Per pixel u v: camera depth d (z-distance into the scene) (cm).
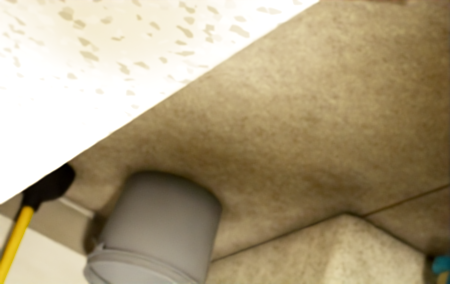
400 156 212.1
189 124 225.4
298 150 221.5
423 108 196.2
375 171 219.7
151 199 243.5
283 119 213.1
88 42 24.3
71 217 275.1
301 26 186.1
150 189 245.0
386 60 187.3
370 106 200.5
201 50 23.3
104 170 255.1
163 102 220.9
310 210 242.1
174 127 228.3
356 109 202.7
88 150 248.7
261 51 195.8
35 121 28.3
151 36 23.4
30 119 28.2
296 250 247.4
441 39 178.1
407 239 240.3
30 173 31.1
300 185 233.7
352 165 220.3
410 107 197.1
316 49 190.4
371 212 235.0
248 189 242.2
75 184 266.2
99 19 23.4
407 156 211.4
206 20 22.3
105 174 256.7
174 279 236.3
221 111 217.3
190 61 23.7
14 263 265.6
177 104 220.0
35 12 23.9
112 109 26.5
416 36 179.3
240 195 245.7
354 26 181.9
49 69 25.8
